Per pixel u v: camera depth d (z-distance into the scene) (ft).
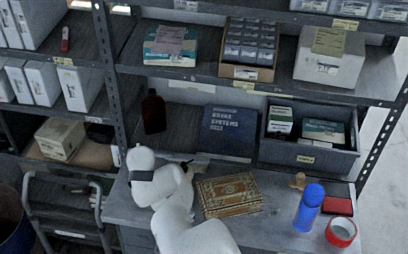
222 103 5.698
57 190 6.715
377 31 3.473
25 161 5.800
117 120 4.849
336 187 4.830
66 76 4.536
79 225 7.515
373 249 7.588
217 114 5.521
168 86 5.645
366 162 4.614
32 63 4.627
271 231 4.394
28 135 5.954
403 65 11.760
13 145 5.610
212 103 5.730
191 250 2.572
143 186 3.279
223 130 5.310
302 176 4.637
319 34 4.032
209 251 2.584
